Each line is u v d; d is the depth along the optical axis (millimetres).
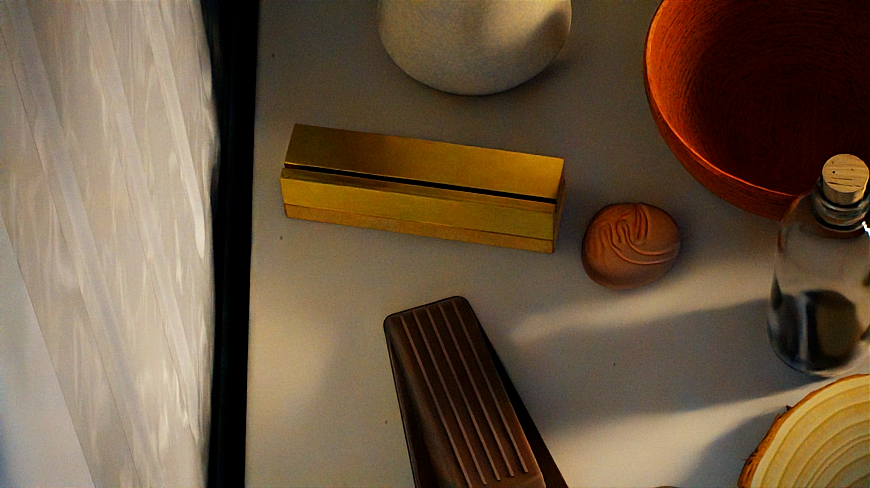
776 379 882
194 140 874
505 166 904
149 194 760
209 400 891
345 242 922
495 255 915
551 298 905
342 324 904
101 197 669
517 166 904
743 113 931
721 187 870
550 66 958
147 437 742
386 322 900
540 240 908
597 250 903
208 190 910
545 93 952
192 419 853
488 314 903
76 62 636
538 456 866
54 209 599
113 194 690
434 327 888
